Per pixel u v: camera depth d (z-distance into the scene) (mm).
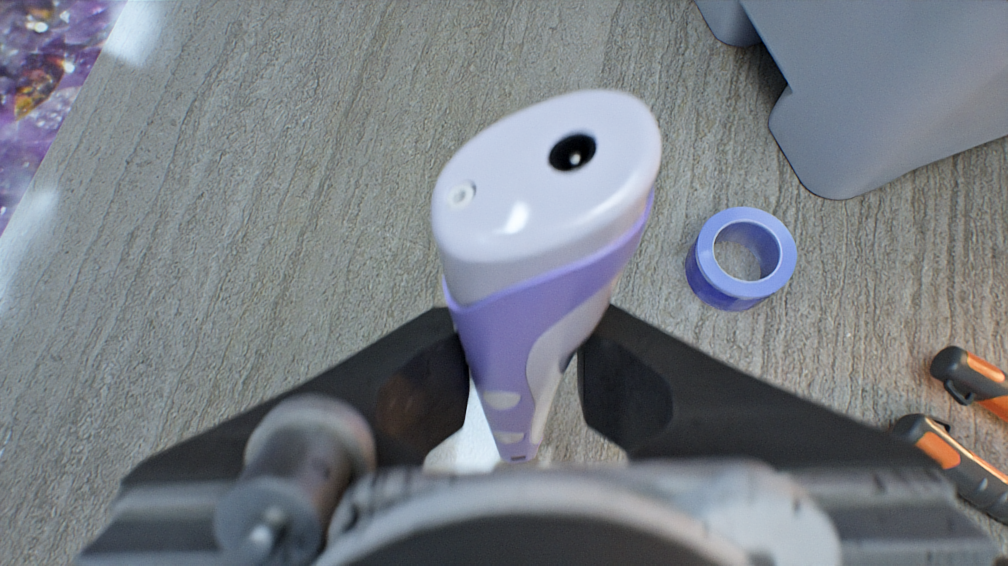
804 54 318
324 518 66
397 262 367
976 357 306
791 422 92
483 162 100
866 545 70
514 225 92
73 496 334
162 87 415
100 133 406
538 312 106
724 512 55
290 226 378
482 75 405
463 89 402
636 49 405
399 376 117
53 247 382
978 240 352
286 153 394
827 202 364
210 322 361
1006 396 299
